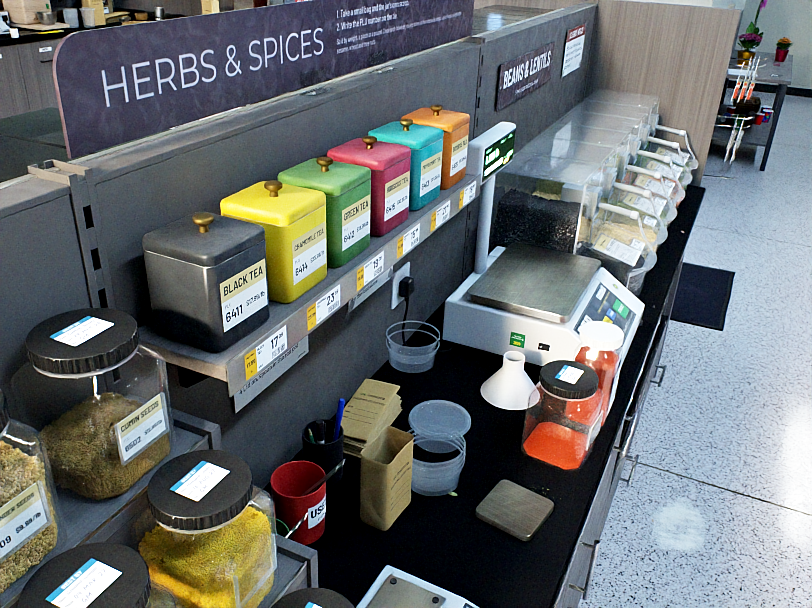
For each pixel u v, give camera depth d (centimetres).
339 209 102.5
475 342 167.2
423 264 174.0
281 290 95.3
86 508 74.9
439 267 184.7
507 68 194.3
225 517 72.2
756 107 698.9
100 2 605.9
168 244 81.2
